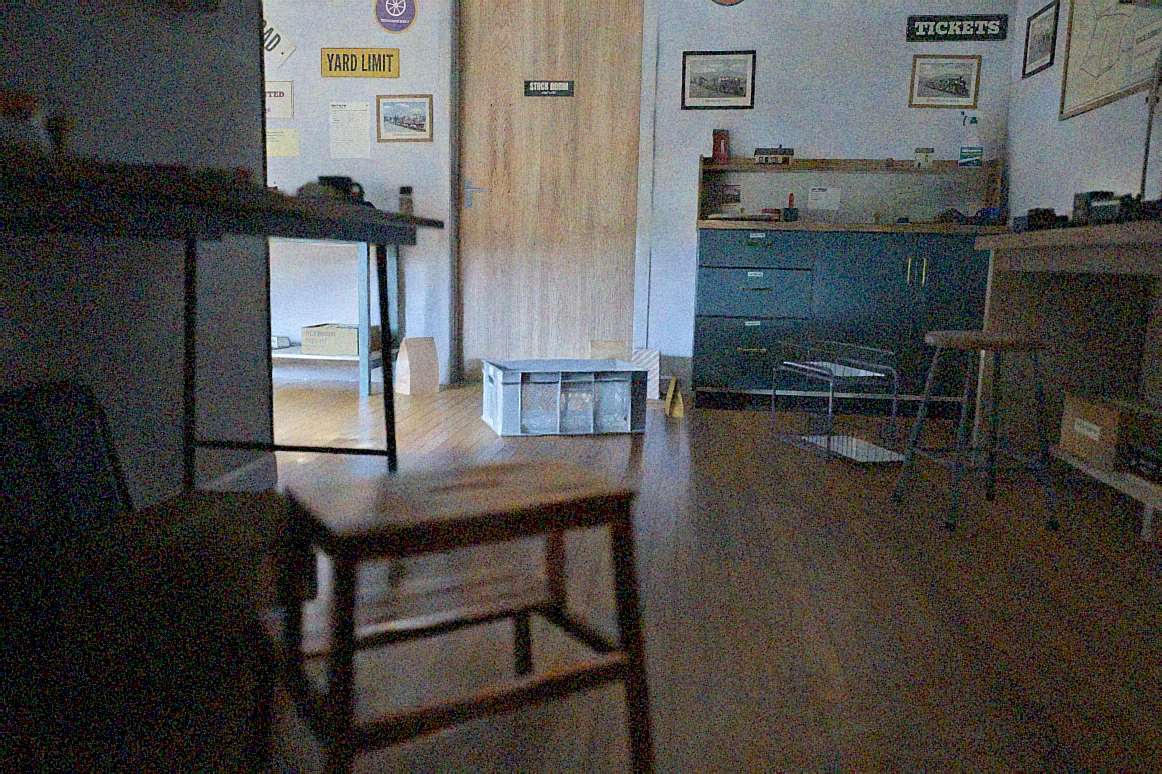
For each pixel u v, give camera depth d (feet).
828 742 4.268
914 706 4.638
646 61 14.667
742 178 14.696
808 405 13.669
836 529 7.713
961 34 14.054
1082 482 9.646
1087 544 7.460
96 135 5.971
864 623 5.699
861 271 13.064
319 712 3.216
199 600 4.639
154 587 4.669
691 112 14.725
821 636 5.484
